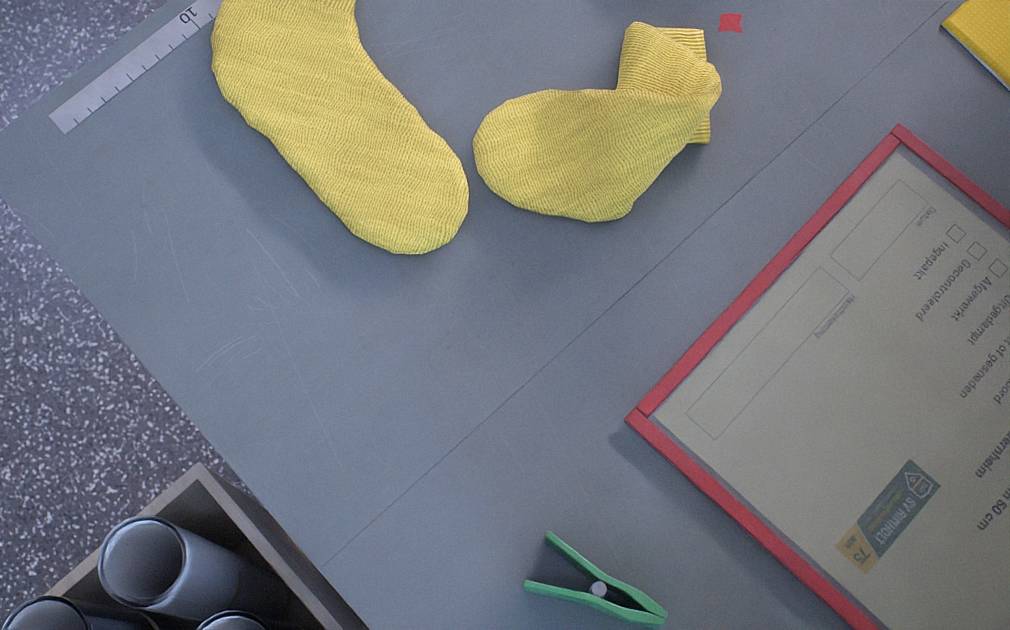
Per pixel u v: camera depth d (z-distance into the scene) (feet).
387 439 2.190
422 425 2.196
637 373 2.220
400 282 2.274
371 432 2.193
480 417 2.200
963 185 2.307
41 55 5.640
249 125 2.348
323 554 2.132
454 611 2.102
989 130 2.353
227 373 2.227
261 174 2.339
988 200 2.298
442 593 2.111
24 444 5.114
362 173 2.312
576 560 2.030
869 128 2.356
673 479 2.164
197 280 2.279
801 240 2.278
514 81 2.391
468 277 2.276
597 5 2.438
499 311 2.257
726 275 2.273
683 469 2.157
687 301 2.259
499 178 2.306
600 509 2.150
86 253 2.296
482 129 2.336
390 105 2.351
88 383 5.188
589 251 2.289
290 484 2.168
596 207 2.270
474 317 2.254
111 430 5.128
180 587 3.351
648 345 2.235
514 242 2.295
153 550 3.730
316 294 2.269
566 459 2.176
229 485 4.210
